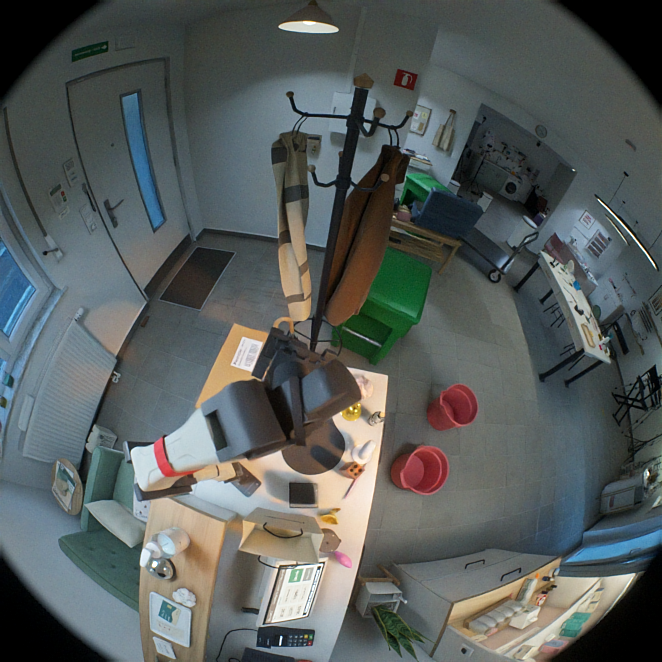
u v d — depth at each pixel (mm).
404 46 766
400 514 1295
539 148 4229
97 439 1023
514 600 338
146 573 243
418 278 1339
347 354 1943
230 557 454
